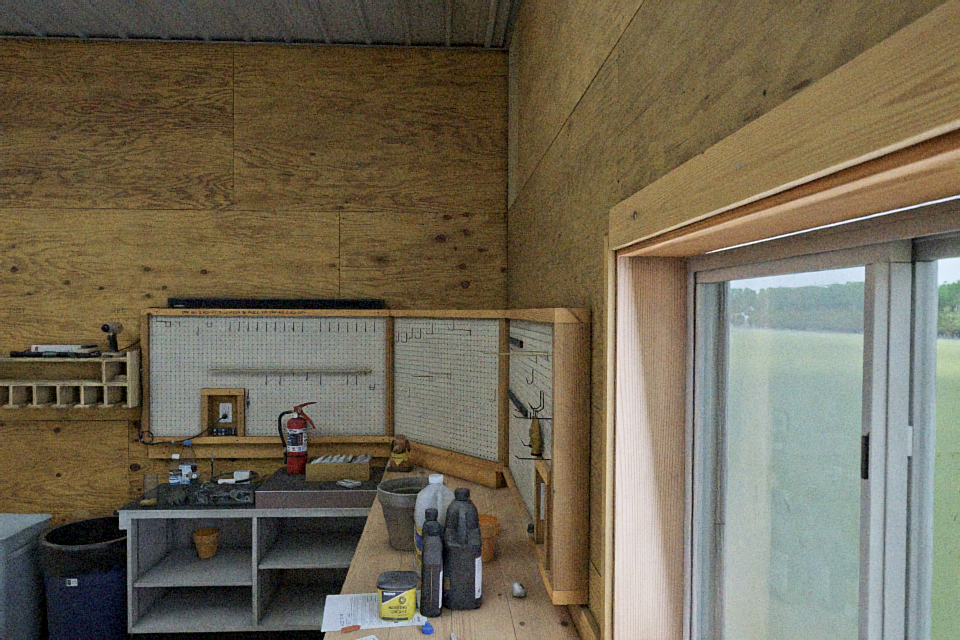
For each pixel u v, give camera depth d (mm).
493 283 3807
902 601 784
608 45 1491
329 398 3708
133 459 3732
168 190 3708
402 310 3595
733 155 805
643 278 1399
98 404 3611
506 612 1812
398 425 3679
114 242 3699
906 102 504
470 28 3546
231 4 3282
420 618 1771
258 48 3713
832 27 632
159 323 3651
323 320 3695
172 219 3712
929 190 632
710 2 922
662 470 1411
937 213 693
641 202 1177
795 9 699
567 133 1983
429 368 3460
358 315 3680
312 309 3667
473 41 3714
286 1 3247
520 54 3201
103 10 3354
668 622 1419
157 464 3739
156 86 3692
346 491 3239
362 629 1711
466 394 3240
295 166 3738
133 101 3688
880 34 563
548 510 1788
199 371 3668
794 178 665
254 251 3738
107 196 3692
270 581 3480
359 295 3772
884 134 529
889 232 767
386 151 3761
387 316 3688
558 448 1652
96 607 3222
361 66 3743
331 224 3755
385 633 1690
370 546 2315
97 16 3381
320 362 3770
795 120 663
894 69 518
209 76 3705
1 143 3658
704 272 1327
